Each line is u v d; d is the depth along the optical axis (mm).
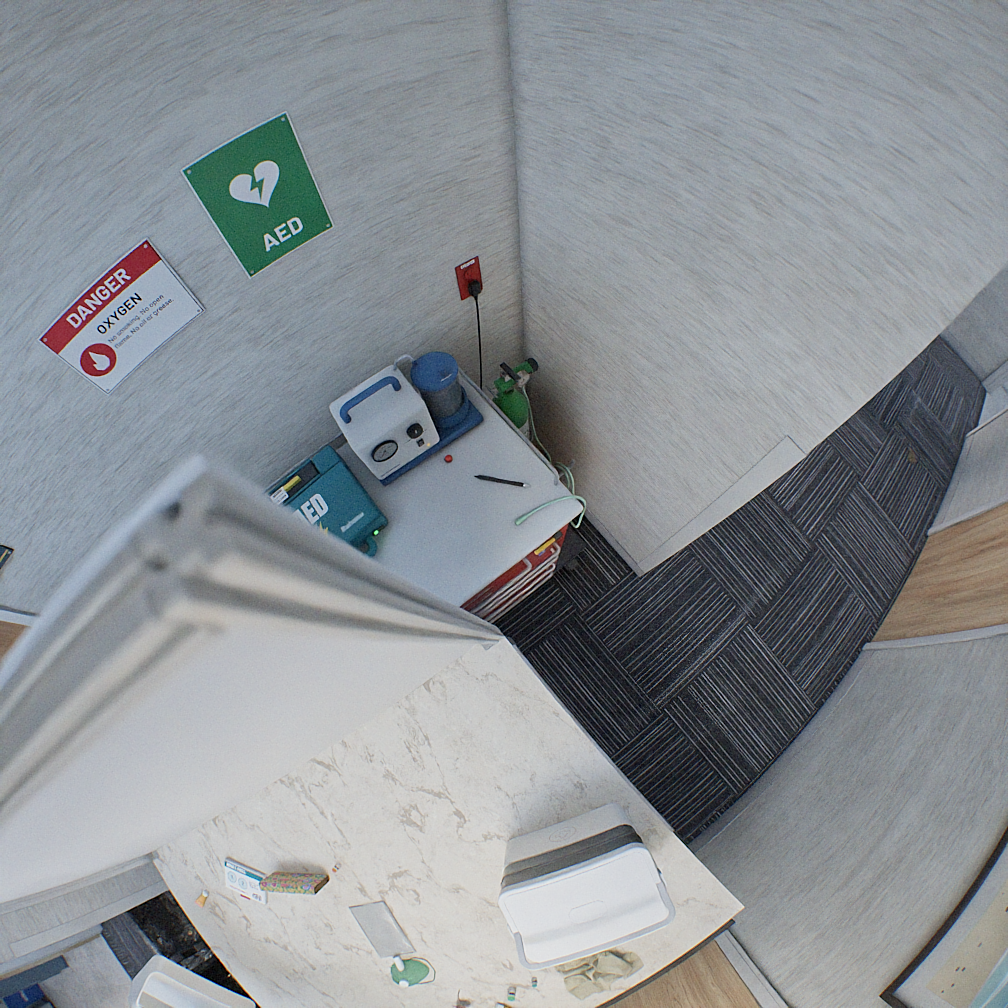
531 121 625
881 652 1457
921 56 124
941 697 897
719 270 565
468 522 974
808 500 1936
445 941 725
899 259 307
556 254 893
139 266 443
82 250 355
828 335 468
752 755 1510
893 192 261
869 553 1793
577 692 1703
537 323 1199
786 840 987
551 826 847
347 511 910
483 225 859
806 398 573
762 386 646
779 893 780
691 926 690
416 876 811
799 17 186
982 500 1405
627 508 1519
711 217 506
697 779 1502
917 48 121
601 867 598
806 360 530
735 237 497
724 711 1606
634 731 1617
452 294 986
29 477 496
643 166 531
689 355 762
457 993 644
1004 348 1799
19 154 185
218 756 324
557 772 910
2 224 227
